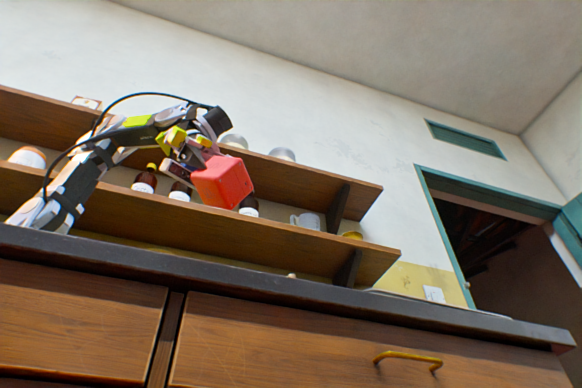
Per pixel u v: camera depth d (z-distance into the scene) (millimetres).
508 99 2681
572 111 2521
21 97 1160
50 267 503
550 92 2642
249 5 2236
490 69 2521
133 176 1346
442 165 2172
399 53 2443
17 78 1501
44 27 1811
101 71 1717
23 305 460
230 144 1393
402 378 561
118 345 464
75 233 1118
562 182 2468
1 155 1223
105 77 1696
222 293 562
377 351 579
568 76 2557
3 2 1844
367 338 589
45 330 449
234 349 508
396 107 2527
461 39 2379
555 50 2430
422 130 2411
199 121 742
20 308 457
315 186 1427
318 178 1398
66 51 1735
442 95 2658
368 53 2443
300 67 2464
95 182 803
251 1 2221
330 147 1911
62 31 1838
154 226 1115
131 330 481
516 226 3559
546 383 644
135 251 533
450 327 640
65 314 469
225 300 554
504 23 2310
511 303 4218
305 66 2501
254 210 1231
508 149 2662
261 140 1756
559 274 3770
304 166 1374
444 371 594
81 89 1583
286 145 1794
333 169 1785
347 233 1312
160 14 2272
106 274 526
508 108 2733
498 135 2784
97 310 485
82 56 1749
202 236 1148
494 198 2207
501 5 2237
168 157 1328
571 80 2578
